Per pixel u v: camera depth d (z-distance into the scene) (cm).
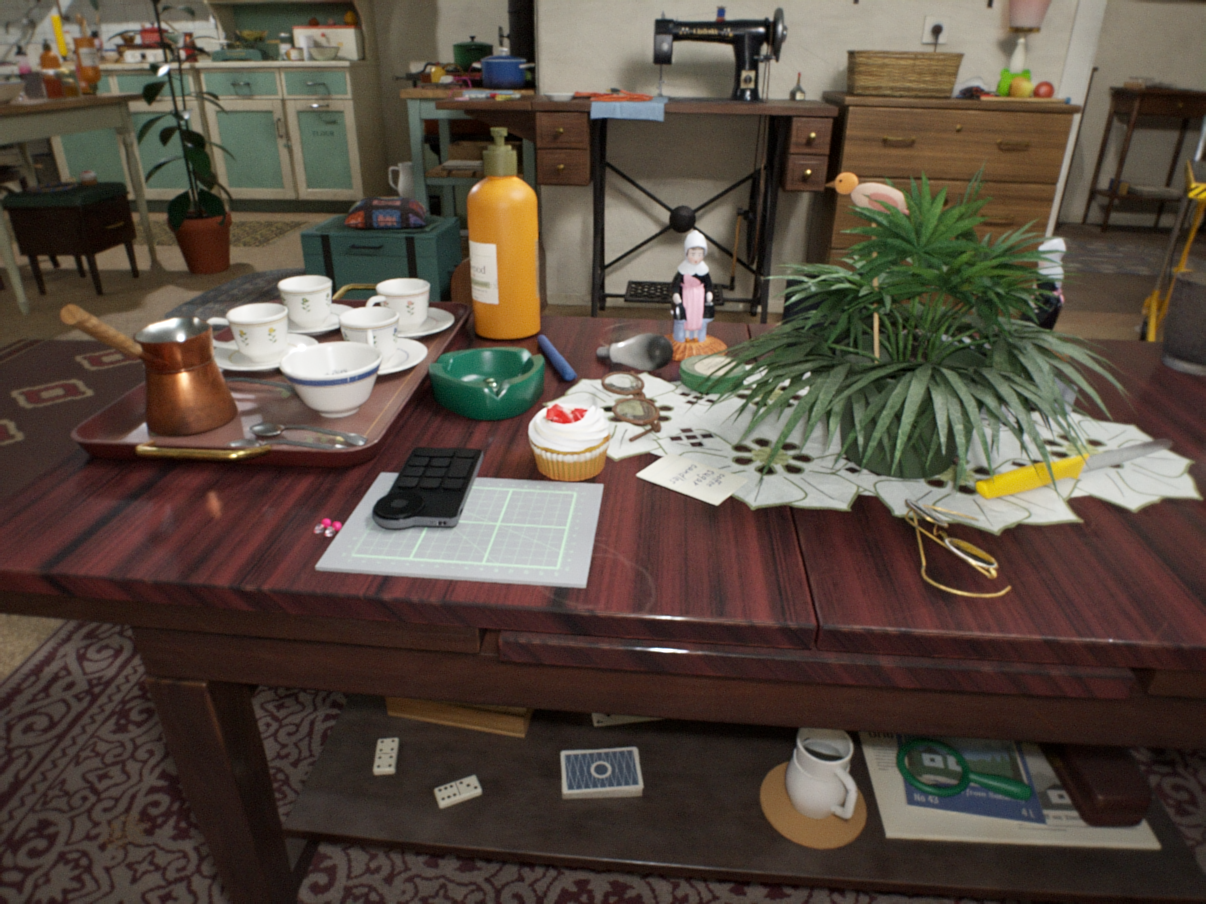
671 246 302.2
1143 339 280.5
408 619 50.6
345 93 451.3
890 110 234.4
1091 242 439.4
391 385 80.2
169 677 60.9
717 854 80.9
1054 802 85.9
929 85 237.2
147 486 62.2
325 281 95.7
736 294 308.3
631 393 75.2
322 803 85.9
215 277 350.8
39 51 499.8
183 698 61.2
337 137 463.8
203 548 54.6
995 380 54.7
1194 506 60.9
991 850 81.2
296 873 80.9
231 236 425.8
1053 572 52.9
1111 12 439.4
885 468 64.0
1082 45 257.5
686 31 244.5
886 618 48.6
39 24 493.5
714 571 52.9
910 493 62.2
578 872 97.2
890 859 80.4
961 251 56.4
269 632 52.8
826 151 239.7
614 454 67.8
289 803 105.5
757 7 263.2
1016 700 53.9
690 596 50.4
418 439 70.2
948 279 56.1
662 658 50.1
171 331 71.5
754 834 83.1
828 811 82.4
